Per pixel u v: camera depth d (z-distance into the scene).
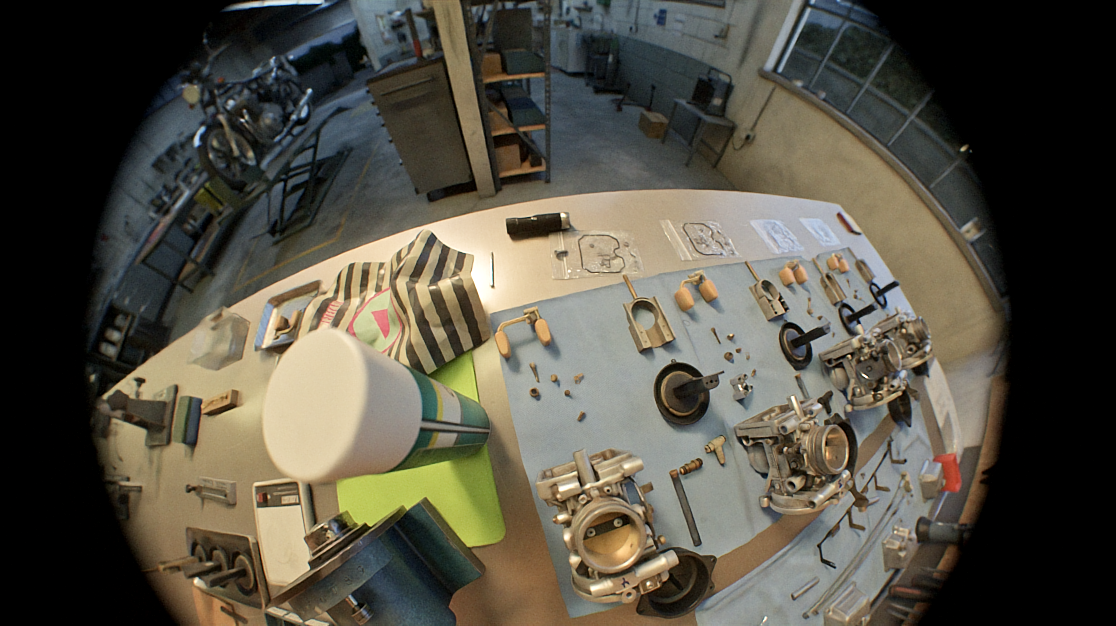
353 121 3.023
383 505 0.205
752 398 0.248
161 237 0.885
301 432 0.061
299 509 0.184
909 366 0.203
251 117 0.928
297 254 1.599
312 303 0.242
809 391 0.246
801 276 0.304
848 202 0.928
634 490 0.217
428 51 0.948
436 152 1.312
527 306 0.295
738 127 1.534
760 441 0.200
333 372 0.070
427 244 0.281
